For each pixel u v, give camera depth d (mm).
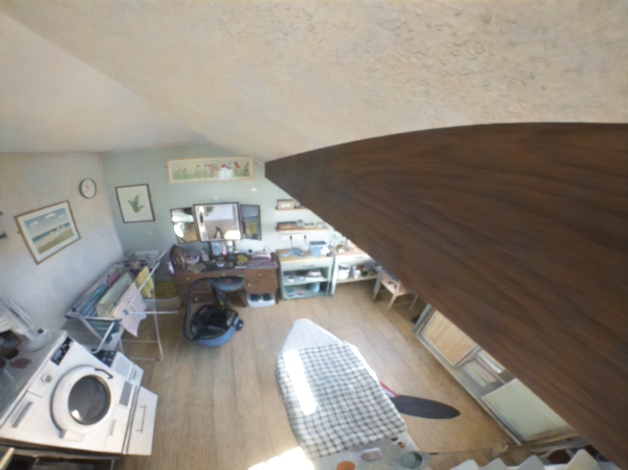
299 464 622
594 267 54
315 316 2355
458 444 639
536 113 64
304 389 761
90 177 1457
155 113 699
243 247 2520
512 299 102
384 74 104
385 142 221
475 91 78
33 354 355
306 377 834
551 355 64
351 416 601
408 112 144
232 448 704
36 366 315
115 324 1395
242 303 2523
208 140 1825
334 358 968
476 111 96
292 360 950
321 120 257
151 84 293
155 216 2048
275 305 2533
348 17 56
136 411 683
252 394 1252
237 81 200
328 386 781
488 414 835
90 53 134
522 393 690
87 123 574
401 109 144
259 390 1303
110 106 473
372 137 243
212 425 881
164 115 760
